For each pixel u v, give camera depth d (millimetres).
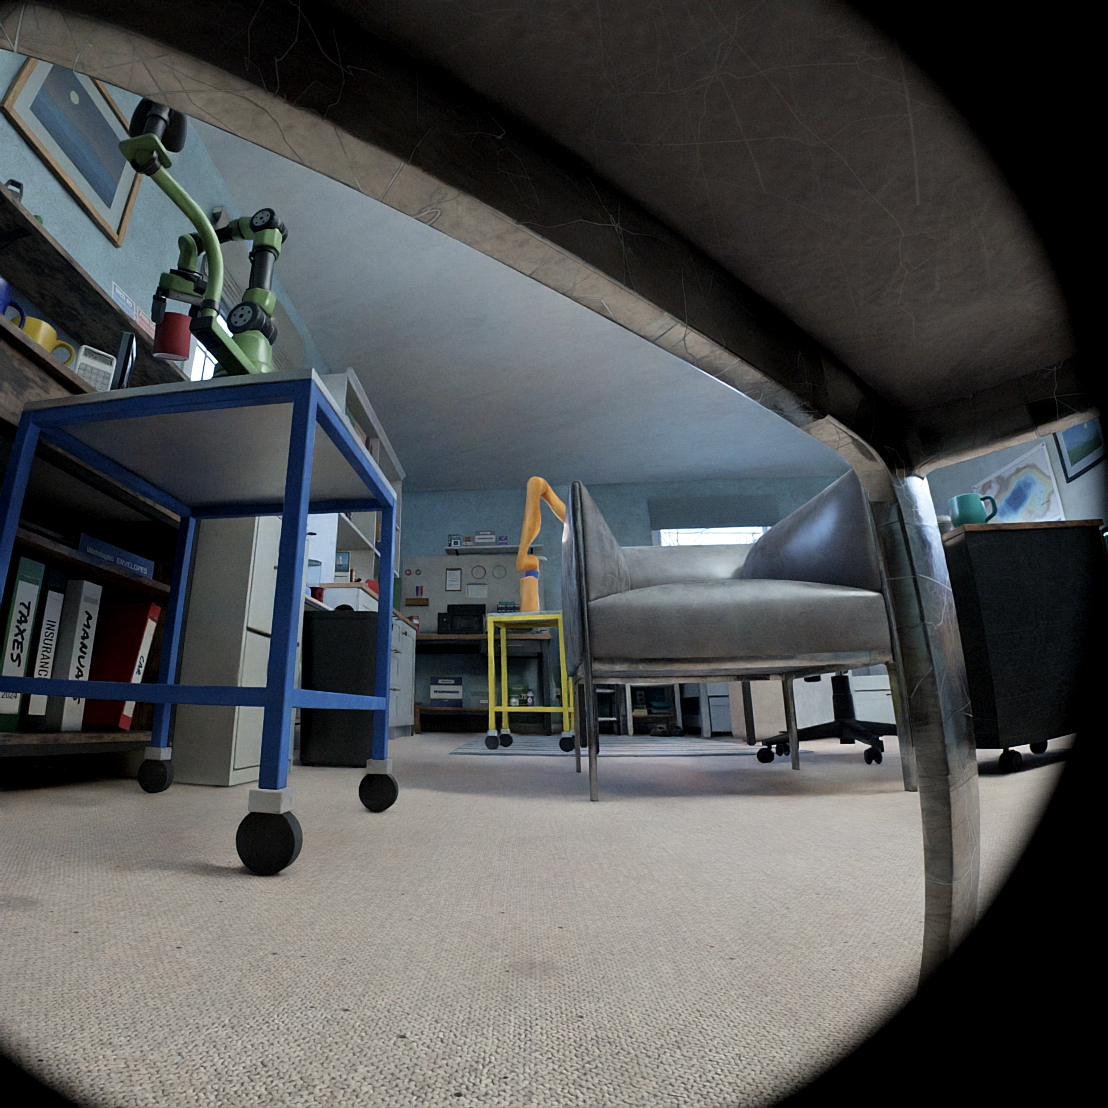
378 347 3795
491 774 1720
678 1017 302
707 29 92
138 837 740
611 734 5027
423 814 1025
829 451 5094
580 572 1333
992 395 195
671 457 5329
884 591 1190
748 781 1440
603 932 451
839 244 139
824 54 93
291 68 89
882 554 208
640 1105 219
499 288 3240
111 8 74
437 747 2996
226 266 2474
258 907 501
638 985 350
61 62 78
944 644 195
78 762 1345
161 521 1312
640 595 1311
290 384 792
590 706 1241
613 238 129
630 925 464
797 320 175
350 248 2966
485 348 3786
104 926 420
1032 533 1207
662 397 4320
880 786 1184
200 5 82
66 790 1072
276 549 1583
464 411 4584
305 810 1033
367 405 3742
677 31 93
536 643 4944
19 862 563
